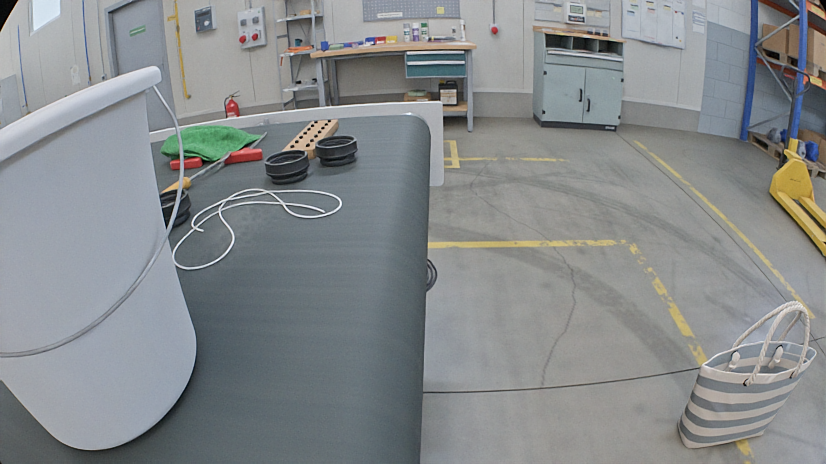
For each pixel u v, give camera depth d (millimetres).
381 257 530
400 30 4002
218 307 446
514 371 1434
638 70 4035
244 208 672
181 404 322
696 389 963
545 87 3821
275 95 4389
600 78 3719
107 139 210
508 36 3983
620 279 1858
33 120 139
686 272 1865
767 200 2625
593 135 3896
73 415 221
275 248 555
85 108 170
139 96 247
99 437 244
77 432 230
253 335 407
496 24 3878
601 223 2332
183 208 629
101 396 235
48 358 193
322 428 311
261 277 496
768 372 997
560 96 3857
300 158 743
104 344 231
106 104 186
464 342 1577
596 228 2283
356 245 553
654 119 4322
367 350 393
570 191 2723
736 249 2018
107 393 240
